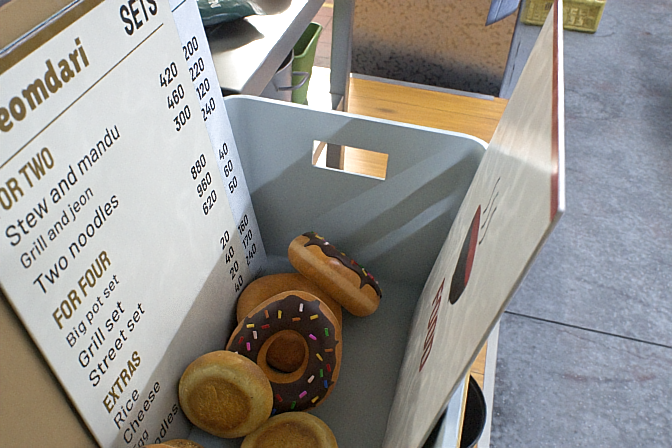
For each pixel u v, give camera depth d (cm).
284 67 107.4
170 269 49.0
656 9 363.8
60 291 37.5
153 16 45.3
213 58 79.7
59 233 37.2
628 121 269.4
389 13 231.8
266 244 68.6
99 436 41.6
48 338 36.7
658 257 206.3
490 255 35.1
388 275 66.8
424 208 60.7
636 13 358.0
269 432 49.8
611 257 205.3
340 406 55.8
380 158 195.0
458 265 45.1
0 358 34.2
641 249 208.9
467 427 112.4
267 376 53.3
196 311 53.1
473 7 219.8
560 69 34.0
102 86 40.3
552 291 192.7
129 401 44.6
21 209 34.3
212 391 49.0
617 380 169.2
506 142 42.6
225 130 57.4
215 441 52.7
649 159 248.6
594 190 231.9
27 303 35.0
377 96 223.1
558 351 175.6
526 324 182.4
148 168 45.6
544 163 29.8
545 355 174.4
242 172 61.1
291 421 50.2
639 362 174.1
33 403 36.7
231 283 59.2
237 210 60.5
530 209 29.5
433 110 217.8
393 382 57.9
